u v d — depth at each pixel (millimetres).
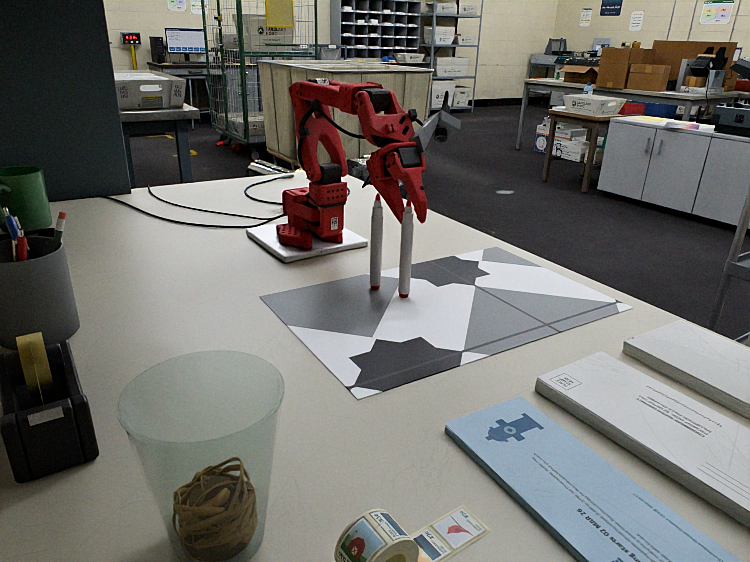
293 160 4582
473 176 4958
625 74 4965
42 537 379
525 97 5962
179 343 618
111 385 542
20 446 410
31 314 582
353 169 2761
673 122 4044
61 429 422
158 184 4399
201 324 660
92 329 641
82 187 1117
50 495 413
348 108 714
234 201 1139
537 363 601
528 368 591
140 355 593
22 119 1026
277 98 4553
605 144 4533
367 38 8122
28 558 364
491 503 418
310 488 427
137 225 984
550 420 499
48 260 579
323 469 446
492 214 3901
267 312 692
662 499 426
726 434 476
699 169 3745
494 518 405
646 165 4046
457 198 4264
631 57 4926
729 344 619
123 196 1150
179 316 676
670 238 3527
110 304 701
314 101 757
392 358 600
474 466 454
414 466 452
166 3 6911
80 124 1077
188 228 977
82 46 1034
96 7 1024
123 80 2287
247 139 5043
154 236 934
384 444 475
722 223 3748
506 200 4250
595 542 379
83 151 1096
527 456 455
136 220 1009
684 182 3845
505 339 645
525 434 480
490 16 9459
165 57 7118
